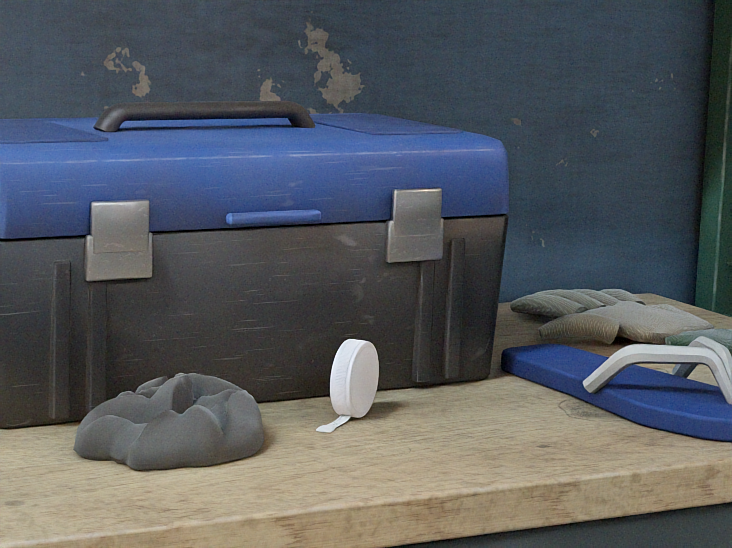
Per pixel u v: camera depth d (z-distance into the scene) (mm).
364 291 1305
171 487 1081
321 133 1331
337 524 1061
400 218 1300
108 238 1191
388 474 1123
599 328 1500
